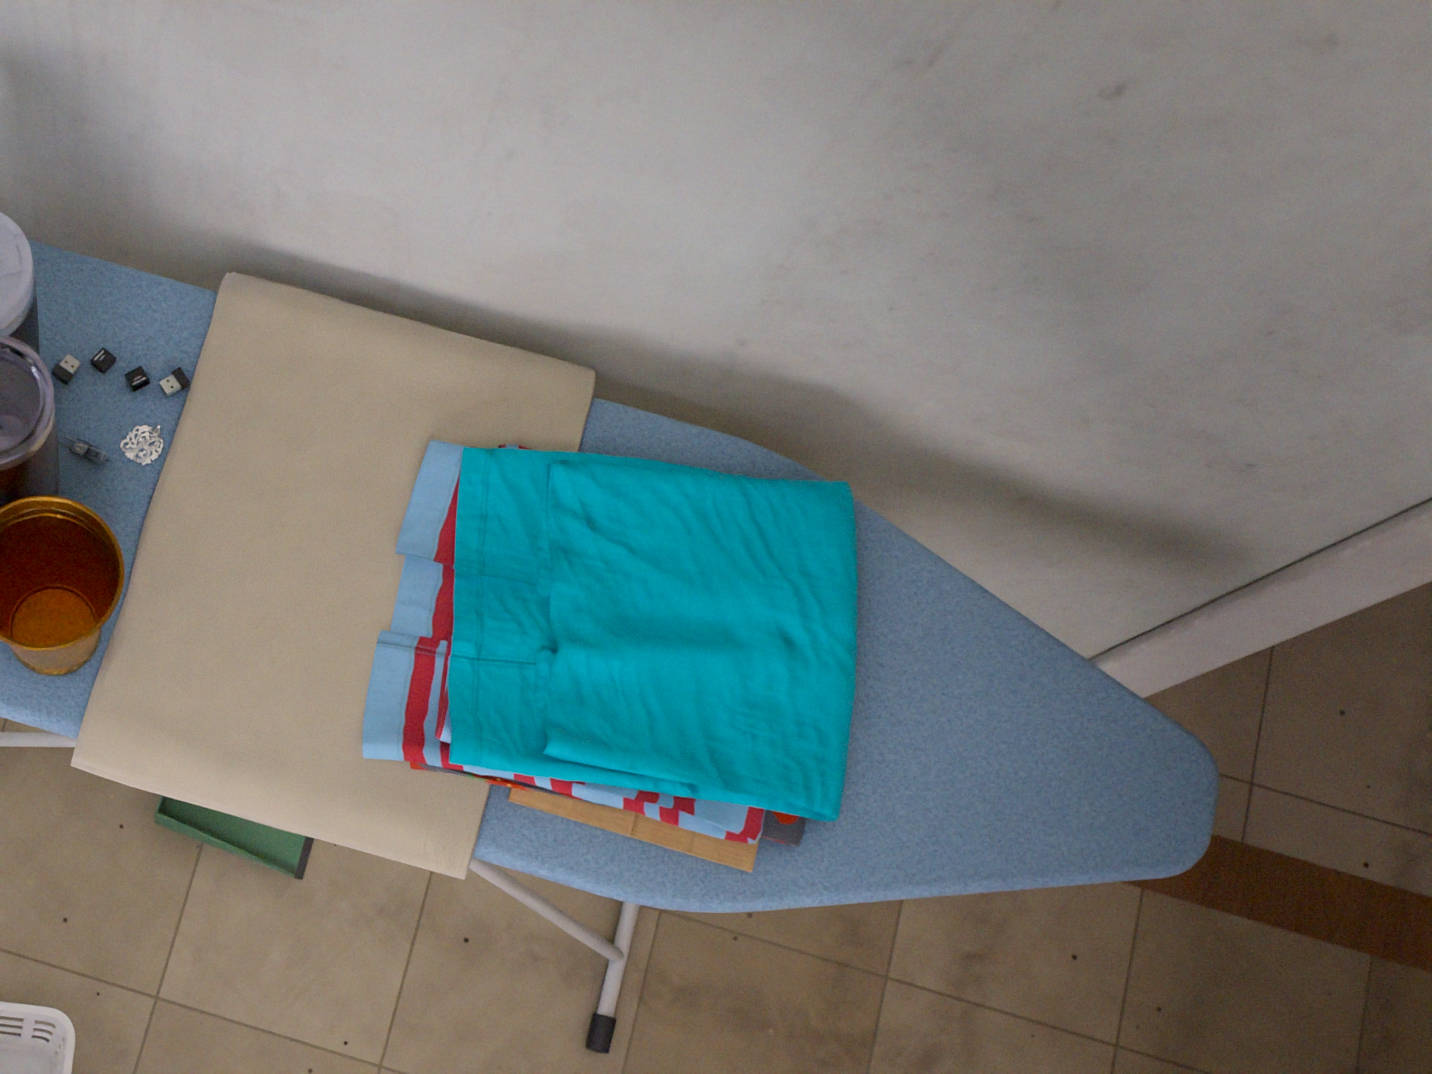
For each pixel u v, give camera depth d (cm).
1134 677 133.0
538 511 104.3
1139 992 187.6
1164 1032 186.6
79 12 93.6
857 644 104.8
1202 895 189.9
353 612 105.0
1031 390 101.3
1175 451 102.9
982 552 123.3
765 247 95.5
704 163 89.9
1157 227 84.1
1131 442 103.4
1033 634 104.9
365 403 108.1
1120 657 130.5
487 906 189.8
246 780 102.4
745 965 188.3
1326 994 187.5
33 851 191.2
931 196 87.0
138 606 105.0
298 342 109.0
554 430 107.8
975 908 189.7
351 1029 186.7
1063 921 189.3
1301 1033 186.5
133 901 189.9
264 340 109.0
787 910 189.6
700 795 99.4
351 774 102.6
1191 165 79.3
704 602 101.9
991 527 119.2
